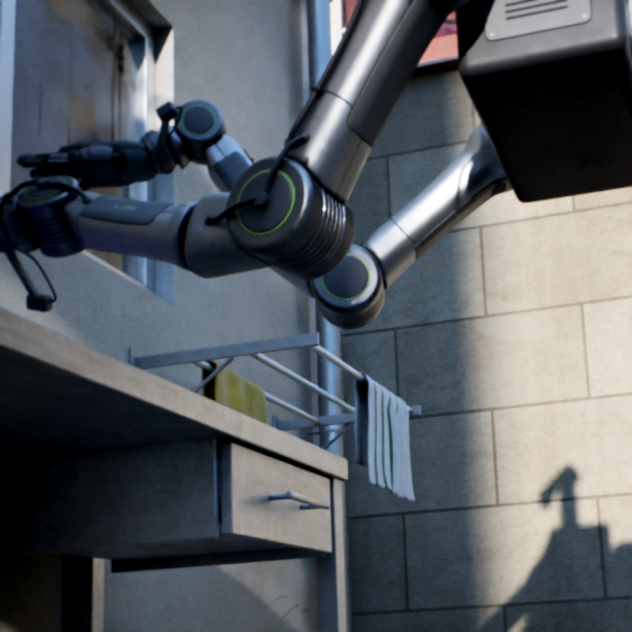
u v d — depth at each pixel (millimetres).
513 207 3371
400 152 3518
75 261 2115
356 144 1049
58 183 1176
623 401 3163
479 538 3214
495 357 3300
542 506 3177
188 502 1483
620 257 3243
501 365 3290
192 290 2589
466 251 3390
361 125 1040
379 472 2518
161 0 2585
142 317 2346
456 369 3330
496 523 3207
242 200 1038
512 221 3364
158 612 2286
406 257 1491
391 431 2638
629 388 3165
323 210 1034
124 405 1277
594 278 3255
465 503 3246
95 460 1537
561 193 1412
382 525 3309
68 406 1267
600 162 1326
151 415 1336
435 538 3253
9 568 1828
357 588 3296
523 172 1343
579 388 3208
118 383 1209
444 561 3232
